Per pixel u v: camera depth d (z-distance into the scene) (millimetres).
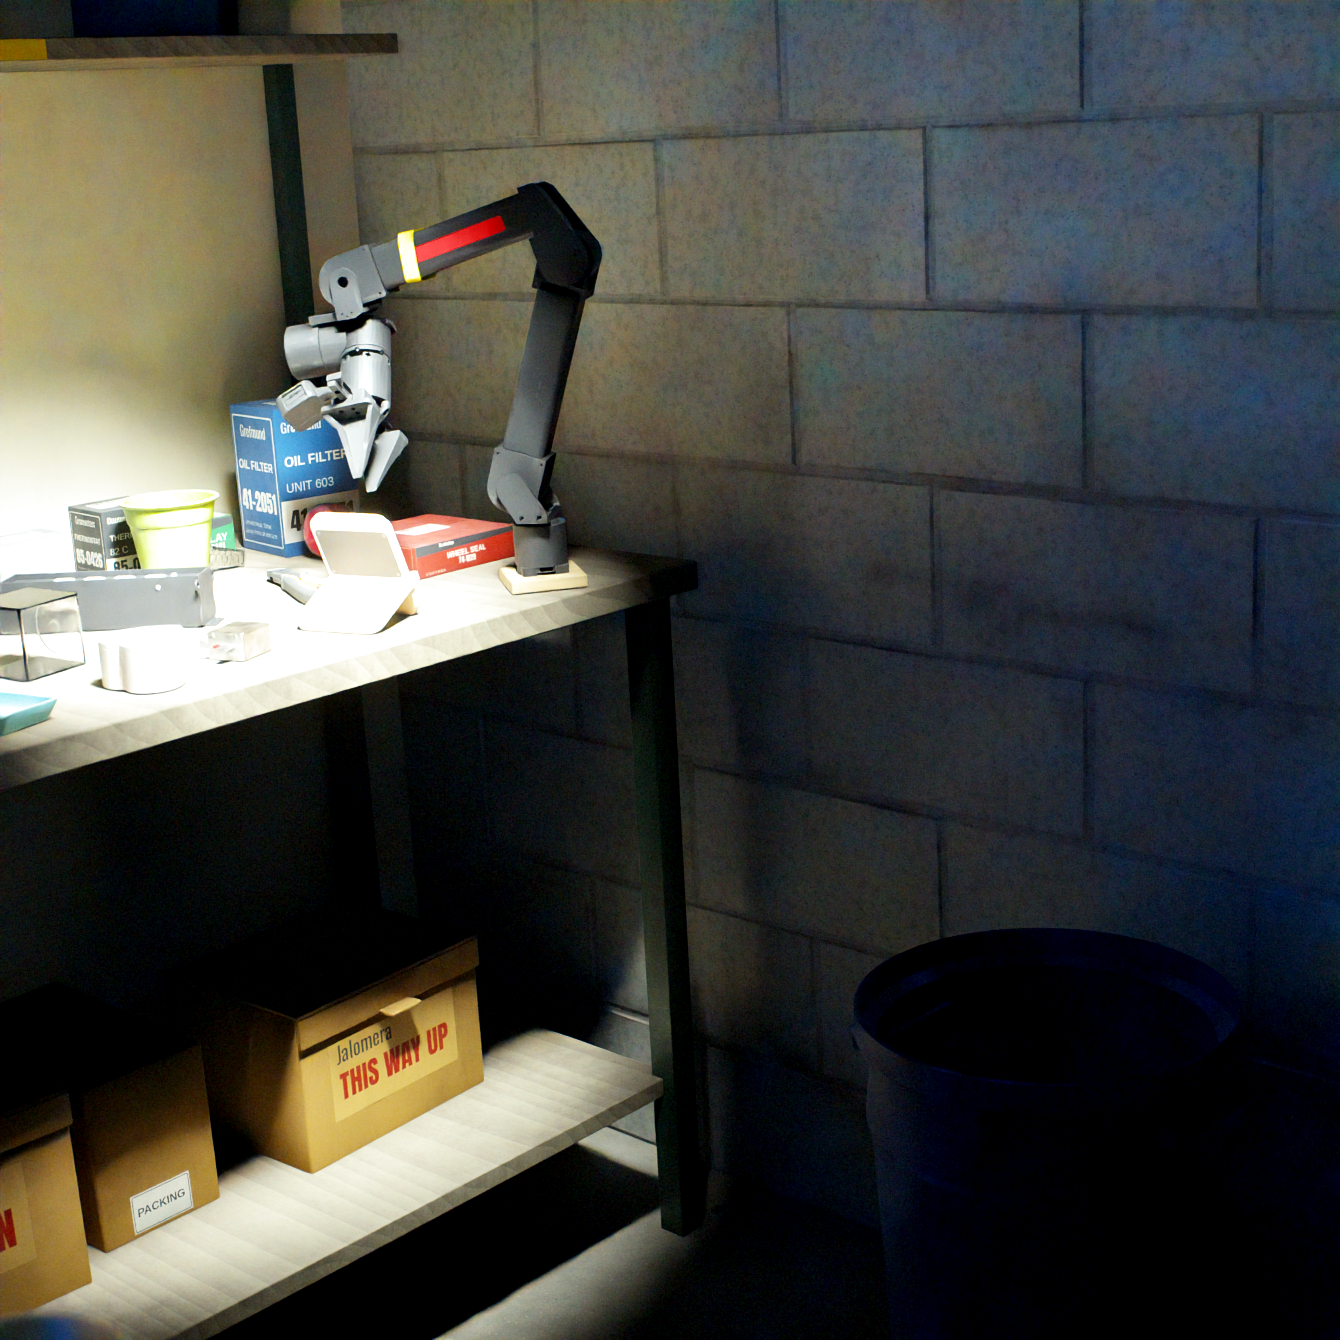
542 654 2849
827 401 2413
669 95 2470
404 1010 2478
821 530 2464
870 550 2420
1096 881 2308
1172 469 2127
